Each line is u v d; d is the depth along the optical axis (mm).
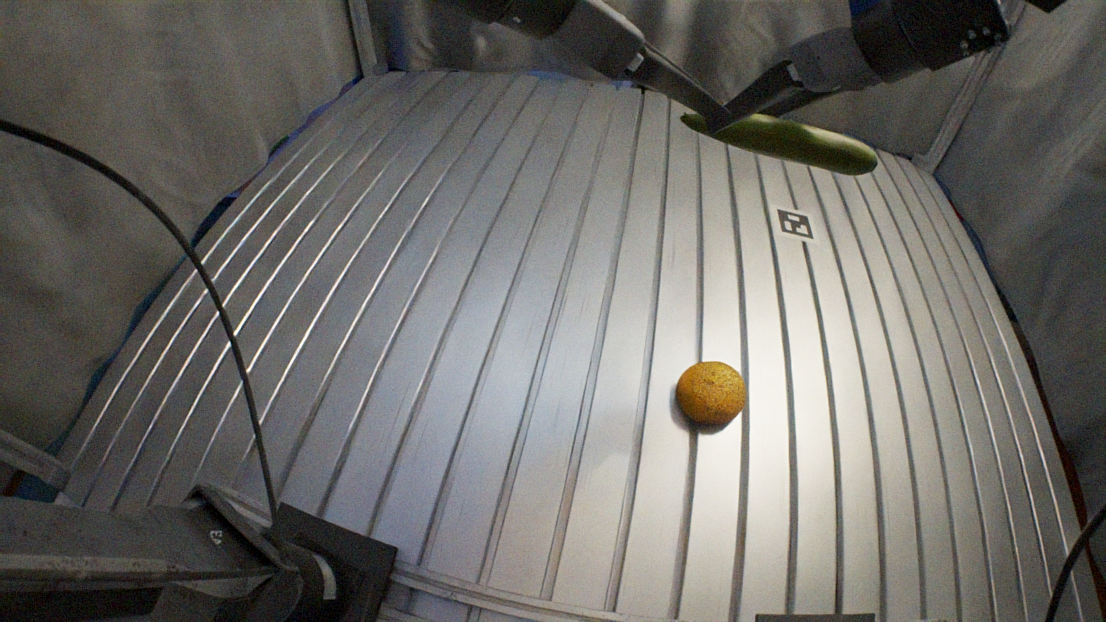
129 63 394
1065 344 445
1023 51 511
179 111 513
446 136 764
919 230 682
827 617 303
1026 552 331
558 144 751
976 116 667
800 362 499
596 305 540
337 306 526
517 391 468
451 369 480
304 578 253
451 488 402
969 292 591
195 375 451
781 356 503
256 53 630
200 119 553
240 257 575
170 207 537
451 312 528
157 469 372
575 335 513
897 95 759
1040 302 507
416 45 912
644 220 636
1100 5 332
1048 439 419
